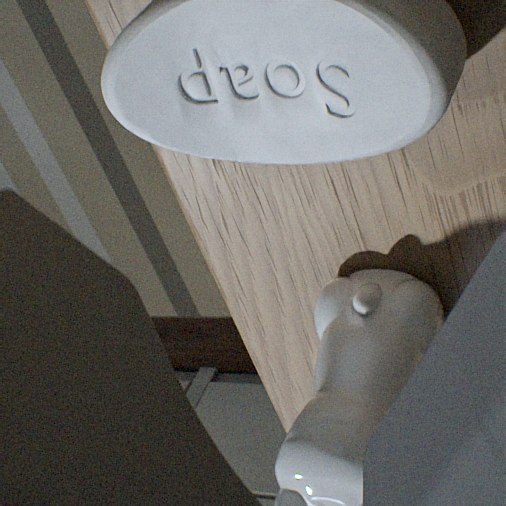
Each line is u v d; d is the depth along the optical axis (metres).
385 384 0.251
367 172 0.256
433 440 0.142
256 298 0.309
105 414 0.073
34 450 0.068
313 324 0.308
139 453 0.070
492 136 0.233
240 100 0.222
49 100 1.314
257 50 0.211
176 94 0.225
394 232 0.267
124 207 1.409
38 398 0.073
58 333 0.081
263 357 0.330
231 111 0.225
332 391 0.252
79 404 0.074
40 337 0.080
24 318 0.083
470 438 0.130
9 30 1.252
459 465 0.132
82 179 1.401
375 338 0.258
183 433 0.073
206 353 1.594
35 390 0.074
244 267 0.301
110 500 0.066
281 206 0.277
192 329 1.563
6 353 0.078
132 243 1.459
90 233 1.482
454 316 0.147
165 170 0.285
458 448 0.133
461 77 0.225
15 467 0.066
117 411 0.074
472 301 0.141
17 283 0.087
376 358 0.254
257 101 0.221
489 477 0.126
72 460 0.068
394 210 0.261
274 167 0.267
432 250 0.266
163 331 1.598
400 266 0.275
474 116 0.231
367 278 0.276
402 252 0.271
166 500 0.067
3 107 1.359
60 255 0.093
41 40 1.243
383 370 0.252
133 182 1.364
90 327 0.083
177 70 0.221
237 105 0.224
